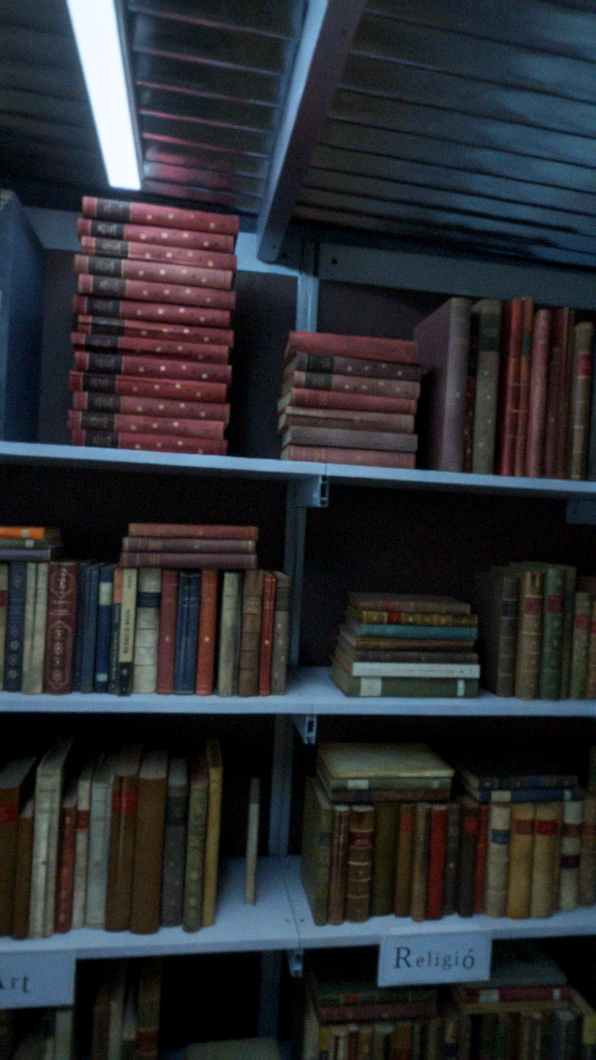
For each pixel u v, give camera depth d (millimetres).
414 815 1236
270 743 1450
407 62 919
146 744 1409
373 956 1342
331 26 740
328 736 1470
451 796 1289
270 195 1182
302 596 1453
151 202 1399
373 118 1061
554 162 1175
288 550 1432
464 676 1229
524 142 1097
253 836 1249
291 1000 1471
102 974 1242
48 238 1352
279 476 1264
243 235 1413
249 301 1420
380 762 1267
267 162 1251
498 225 1408
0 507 1352
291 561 1434
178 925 1175
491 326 1227
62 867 1133
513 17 846
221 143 1173
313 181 1276
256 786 1328
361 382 1195
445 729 1512
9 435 1127
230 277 1144
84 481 1376
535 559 1536
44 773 1113
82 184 1359
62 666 1113
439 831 1229
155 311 1132
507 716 1535
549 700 1247
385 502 1477
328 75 821
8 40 968
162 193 1379
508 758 1373
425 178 1231
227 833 1440
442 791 1245
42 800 1113
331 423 1184
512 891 1250
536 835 1255
